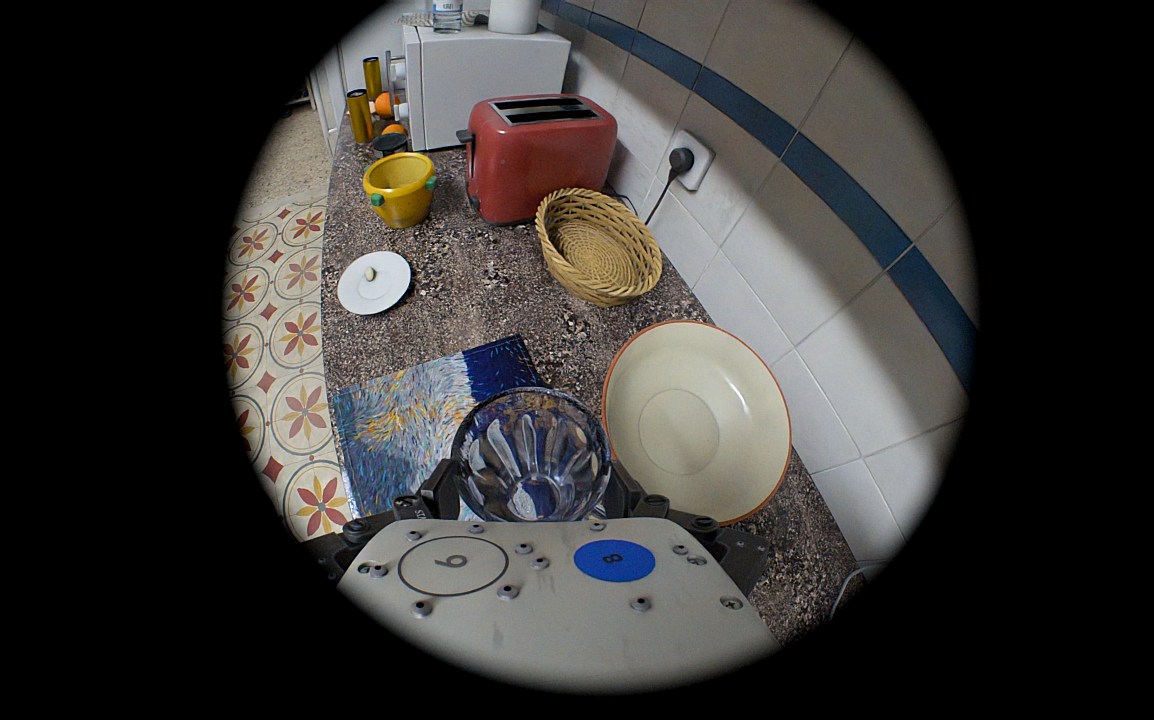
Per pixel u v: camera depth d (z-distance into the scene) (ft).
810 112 1.064
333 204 1.704
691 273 2.019
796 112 1.115
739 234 1.616
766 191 1.394
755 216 1.495
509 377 1.430
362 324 1.362
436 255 1.692
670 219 2.039
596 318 1.726
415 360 1.352
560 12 2.280
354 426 1.111
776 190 1.346
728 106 1.394
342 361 1.239
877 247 1.012
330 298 1.377
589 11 1.968
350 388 1.187
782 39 1.010
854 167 0.994
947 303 0.806
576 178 1.903
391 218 1.621
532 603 0.168
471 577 0.188
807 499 1.410
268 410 3.133
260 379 3.289
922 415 0.945
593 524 0.291
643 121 1.950
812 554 1.237
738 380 1.567
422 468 1.116
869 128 0.882
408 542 0.223
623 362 1.373
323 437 3.267
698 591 0.188
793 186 1.263
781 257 1.435
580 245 1.967
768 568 1.173
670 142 1.827
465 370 1.392
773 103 1.188
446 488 0.406
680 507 1.170
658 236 2.190
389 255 1.552
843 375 1.273
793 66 1.031
